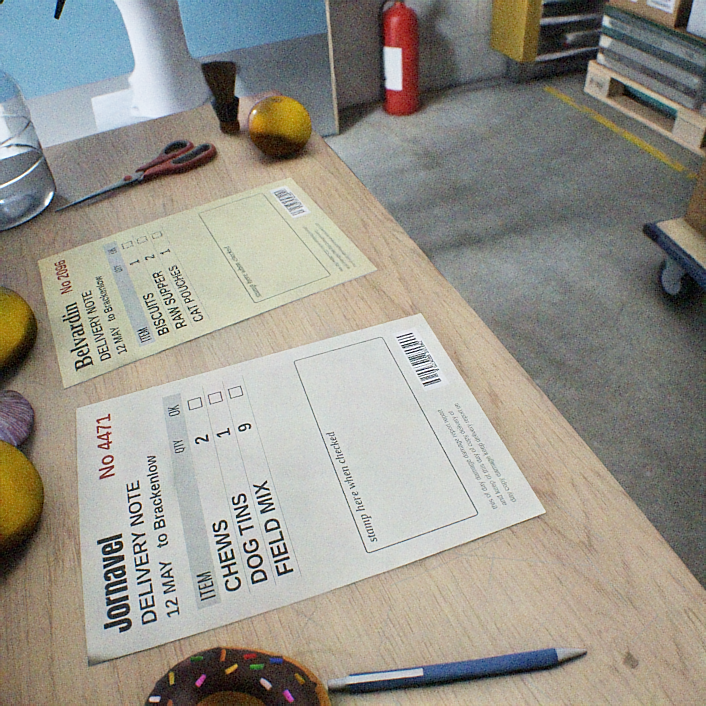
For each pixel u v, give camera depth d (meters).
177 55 1.174
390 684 0.316
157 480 0.424
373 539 0.386
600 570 0.363
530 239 1.853
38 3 1.682
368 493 0.410
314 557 0.379
